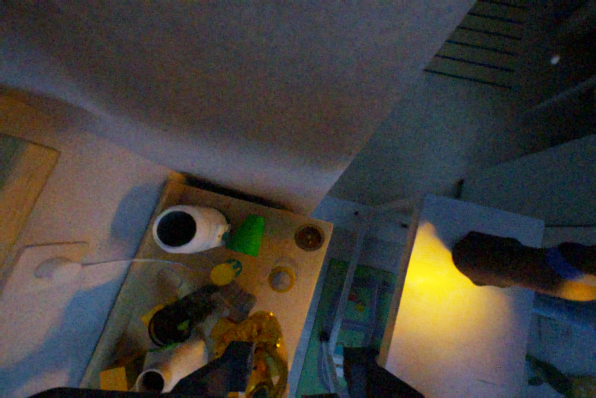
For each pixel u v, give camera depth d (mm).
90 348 422
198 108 125
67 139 276
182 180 542
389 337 566
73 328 371
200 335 466
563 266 346
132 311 472
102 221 361
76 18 77
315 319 1277
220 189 684
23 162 133
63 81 138
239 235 432
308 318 1284
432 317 559
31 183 140
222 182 473
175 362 395
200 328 468
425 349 547
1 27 95
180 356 405
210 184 600
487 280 510
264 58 72
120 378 405
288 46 65
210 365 89
